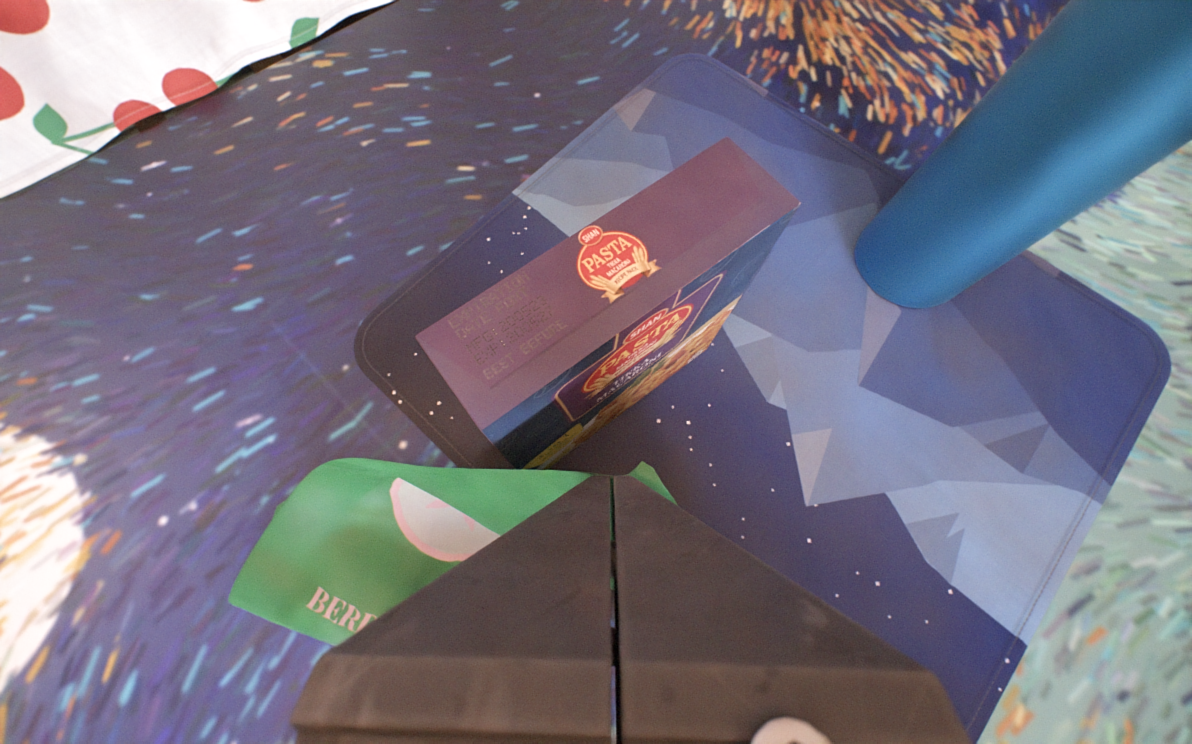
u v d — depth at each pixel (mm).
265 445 265
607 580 57
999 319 291
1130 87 158
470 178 326
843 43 370
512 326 145
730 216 159
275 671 229
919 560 245
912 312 292
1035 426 269
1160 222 316
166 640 233
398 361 280
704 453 263
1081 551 248
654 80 355
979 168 209
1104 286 300
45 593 240
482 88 353
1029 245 230
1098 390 276
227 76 354
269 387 276
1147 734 222
